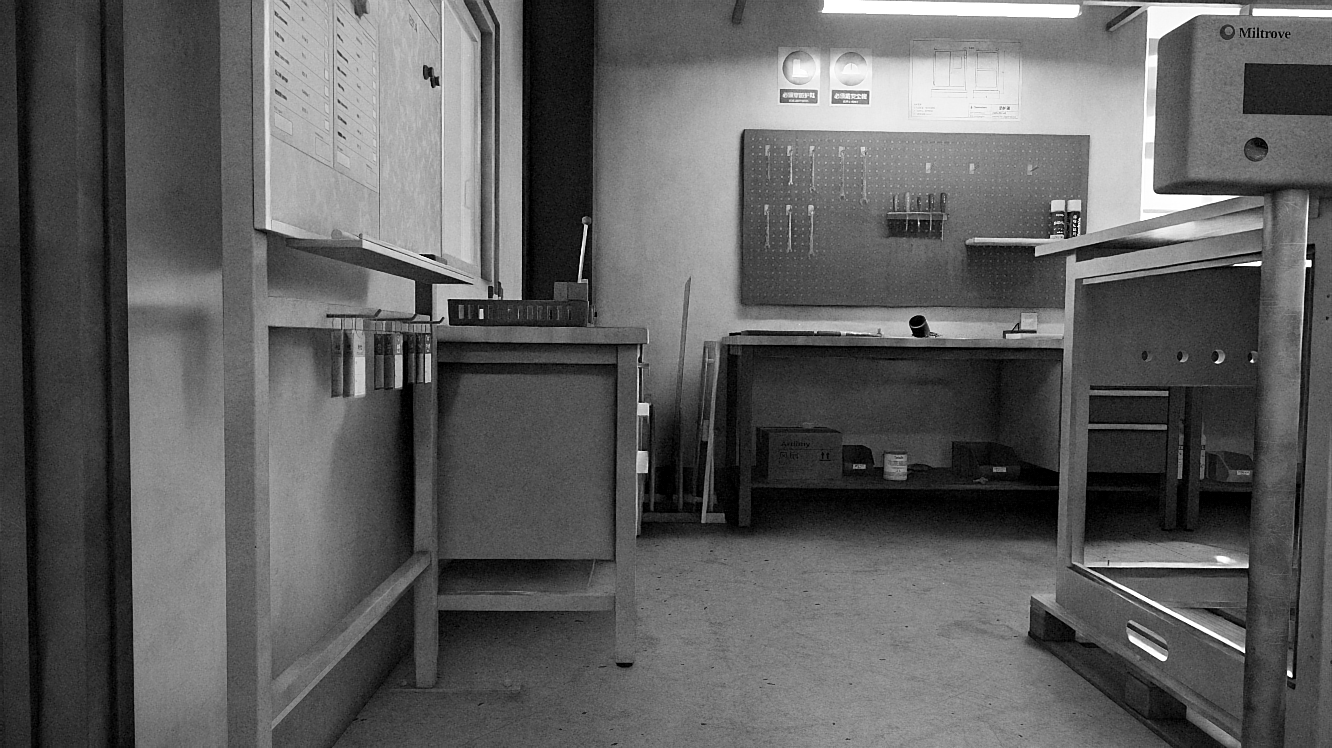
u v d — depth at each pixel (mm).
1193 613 2205
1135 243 2190
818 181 4344
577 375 2116
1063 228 4306
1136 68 4379
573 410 2120
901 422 4435
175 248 1103
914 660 2172
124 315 978
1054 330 4431
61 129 902
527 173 4103
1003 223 4375
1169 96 877
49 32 897
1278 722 885
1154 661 1842
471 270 3231
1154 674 1789
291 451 1467
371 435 1889
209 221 1187
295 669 1229
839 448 3951
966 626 2441
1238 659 1584
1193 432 3718
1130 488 3850
